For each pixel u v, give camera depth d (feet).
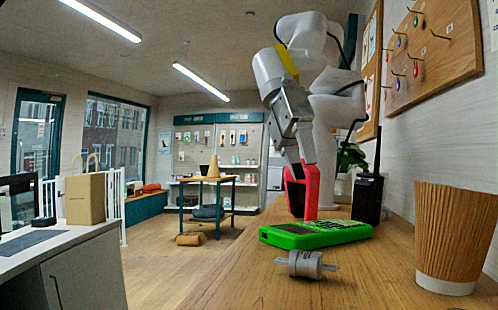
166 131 18.239
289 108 1.562
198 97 17.801
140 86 13.928
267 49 1.707
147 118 16.984
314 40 2.077
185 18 6.784
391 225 2.249
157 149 18.539
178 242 11.737
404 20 2.262
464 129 1.520
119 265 4.248
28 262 2.077
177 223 15.989
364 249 1.536
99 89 10.620
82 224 3.641
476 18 1.113
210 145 18.757
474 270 0.991
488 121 1.255
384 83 3.441
